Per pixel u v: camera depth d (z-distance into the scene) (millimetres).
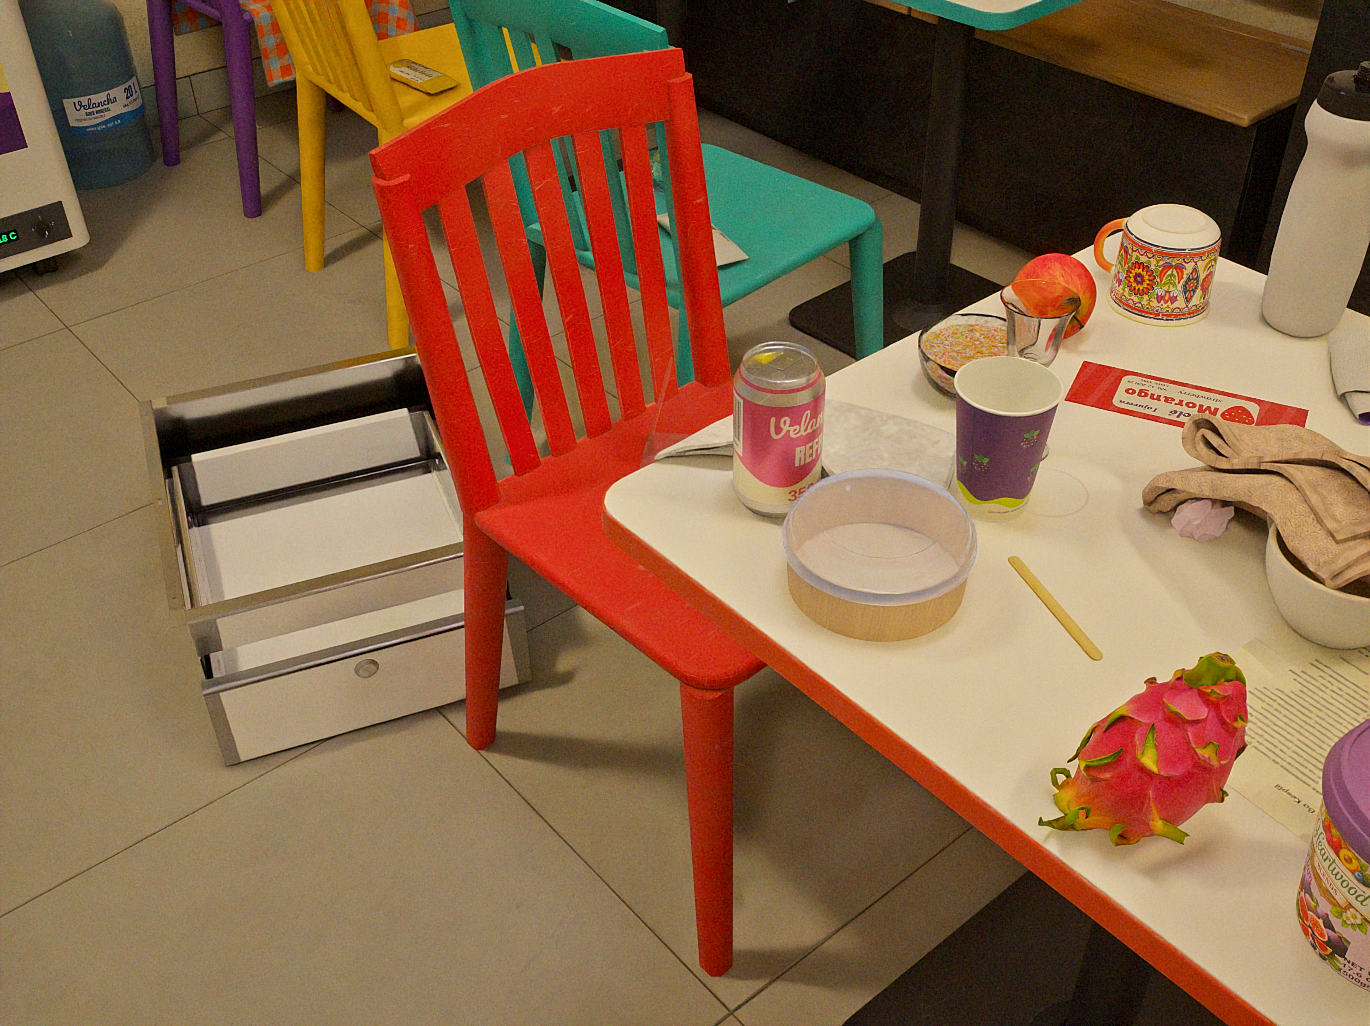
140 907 1671
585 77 1522
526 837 1745
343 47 2417
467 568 1639
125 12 3380
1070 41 2653
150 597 2116
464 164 1448
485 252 2982
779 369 989
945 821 1755
